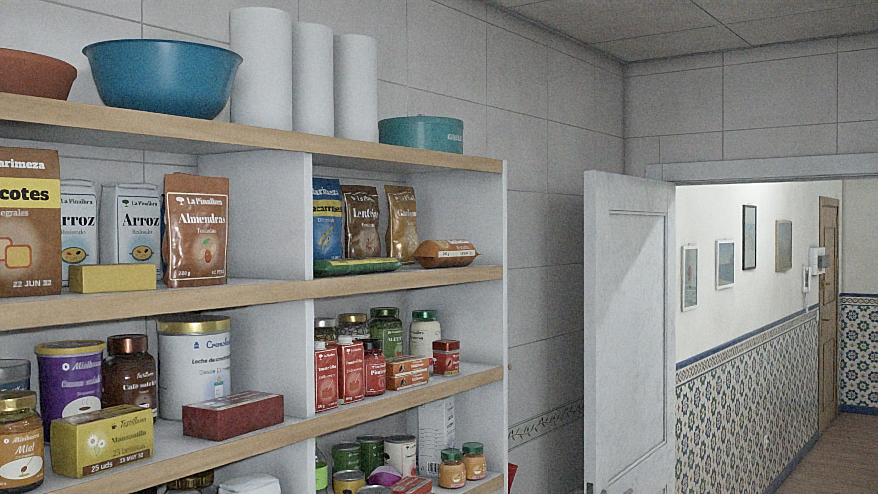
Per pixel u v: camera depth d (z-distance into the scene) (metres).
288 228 1.410
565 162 2.887
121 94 1.225
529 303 2.674
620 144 3.307
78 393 1.227
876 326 7.953
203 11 1.568
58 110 1.010
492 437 1.954
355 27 1.939
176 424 1.360
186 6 1.535
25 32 1.280
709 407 4.376
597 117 3.115
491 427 1.955
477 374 1.835
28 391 1.042
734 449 4.809
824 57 2.903
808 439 6.739
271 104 1.436
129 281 1.145
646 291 2.956
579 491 2.613
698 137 3.167
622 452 2.757
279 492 1.390
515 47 2.581
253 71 1.427
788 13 2.572
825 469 6.205
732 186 4.718
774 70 3.001
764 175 3.021
